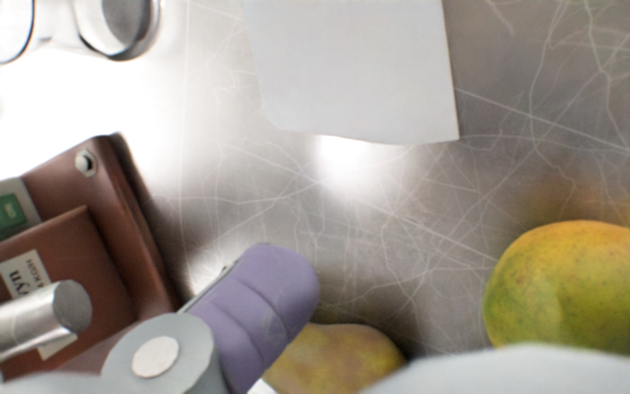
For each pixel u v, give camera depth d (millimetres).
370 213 258
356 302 277
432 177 239
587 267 171
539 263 182
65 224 304
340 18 232
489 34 211
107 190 313
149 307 328
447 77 220
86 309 227
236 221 296
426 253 251
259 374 86
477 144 226
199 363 76
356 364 231
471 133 225
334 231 270
